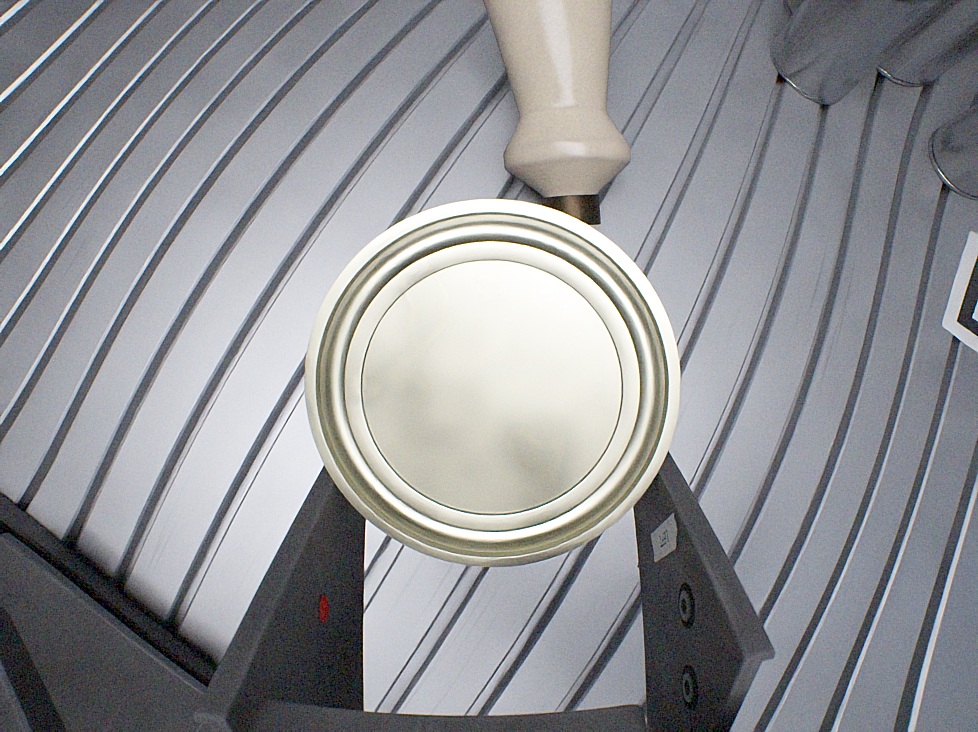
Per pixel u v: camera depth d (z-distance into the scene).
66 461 0.244
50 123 0.288
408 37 0.304
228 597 0.237
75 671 0.183
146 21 0.309
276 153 0.284
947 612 0.249
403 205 0.280
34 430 0.246
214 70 0.296
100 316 0.261
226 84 0.294
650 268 0.280
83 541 0.236
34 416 0.247
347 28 0.315
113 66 0.295
